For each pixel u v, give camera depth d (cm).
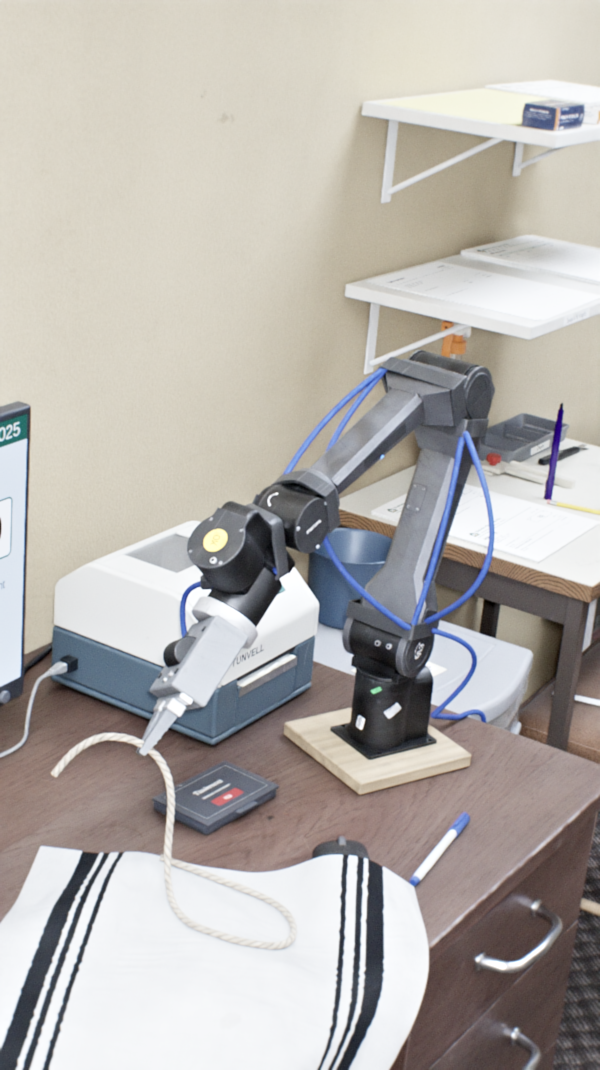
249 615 162.4
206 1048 142.3
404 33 246.0
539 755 196.8
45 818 175.4
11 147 185.5
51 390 202.1
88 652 198.6
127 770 185.9
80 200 197.3
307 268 241.3
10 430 165.0
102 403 210.9
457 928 164.4
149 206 208.1
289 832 176.8
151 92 202.6
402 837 177.6
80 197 197.1
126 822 176.0
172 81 205.3
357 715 191.1
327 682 209.9
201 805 177.6
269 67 220.9
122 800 180.0
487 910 169.9
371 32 238.7
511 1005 190.1
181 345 221.3
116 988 147.2
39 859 167.9
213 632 159.0
